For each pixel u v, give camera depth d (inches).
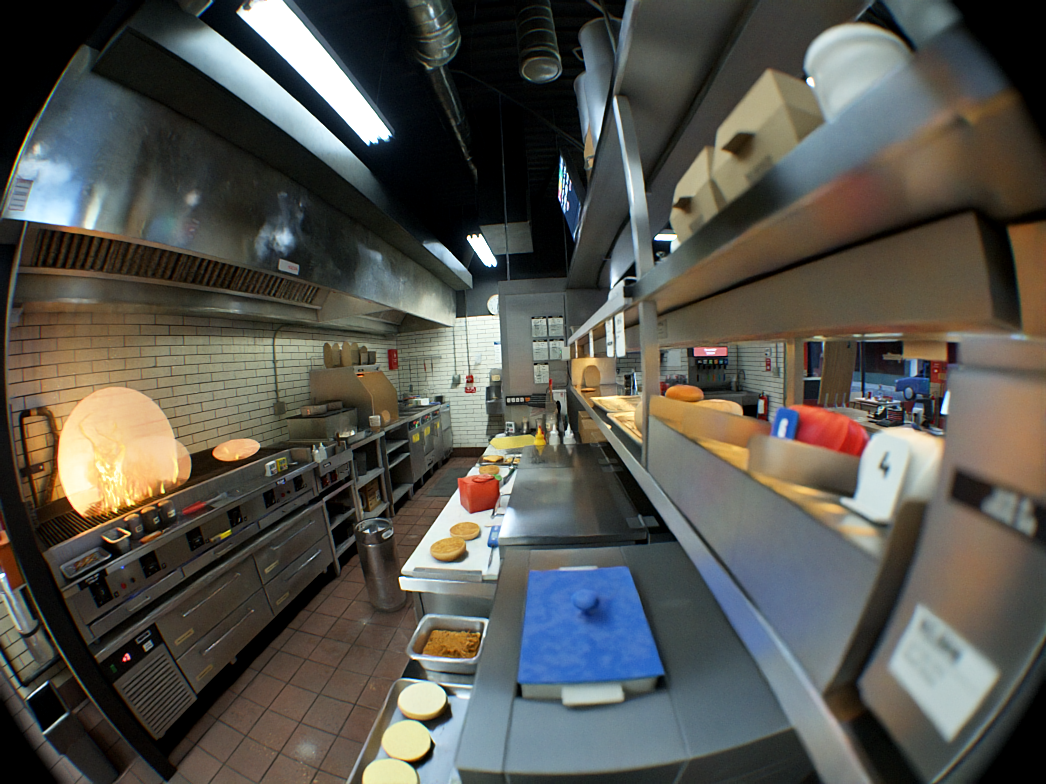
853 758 2.46
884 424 72.13
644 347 21.98
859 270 7.36
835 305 8.85
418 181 140.27
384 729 19.41
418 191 141.16
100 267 33.77
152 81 14.77
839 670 4.33
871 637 4.18
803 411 12.05
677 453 16.54
